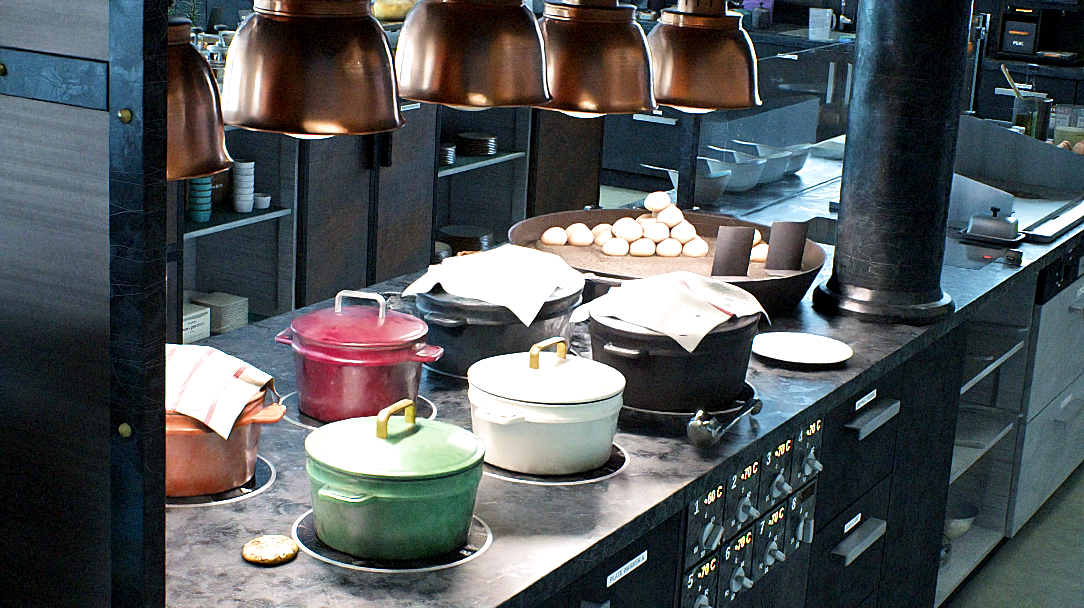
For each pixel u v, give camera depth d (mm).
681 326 3027
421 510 2356
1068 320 4904
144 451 1574
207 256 6510
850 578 3593
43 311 1608
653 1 9676
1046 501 5373
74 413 1613
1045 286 4600
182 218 5730
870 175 3695
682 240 3930
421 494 2347
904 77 3621
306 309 3566
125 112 1502
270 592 2265
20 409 1647
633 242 3938
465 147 7444
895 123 3648
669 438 2930
